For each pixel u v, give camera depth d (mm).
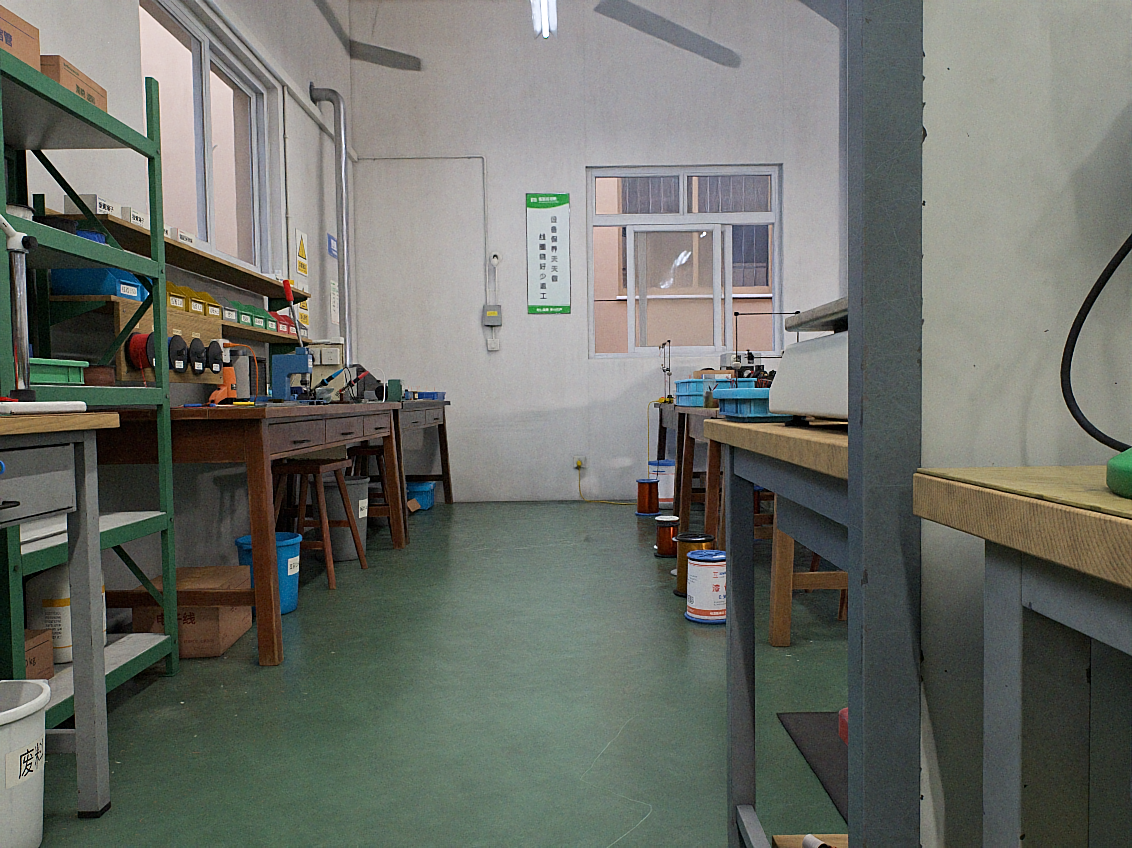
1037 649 446
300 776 1734
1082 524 342
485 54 6149
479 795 1640
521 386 6252
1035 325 542
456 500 6288
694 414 4190
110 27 2897
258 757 1829
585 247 6209
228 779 1725
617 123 6170
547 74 6155
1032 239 540
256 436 2476
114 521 2195
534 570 3760
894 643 547
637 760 1787
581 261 6213
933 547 548
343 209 5221
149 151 2292
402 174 6185
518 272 6216
